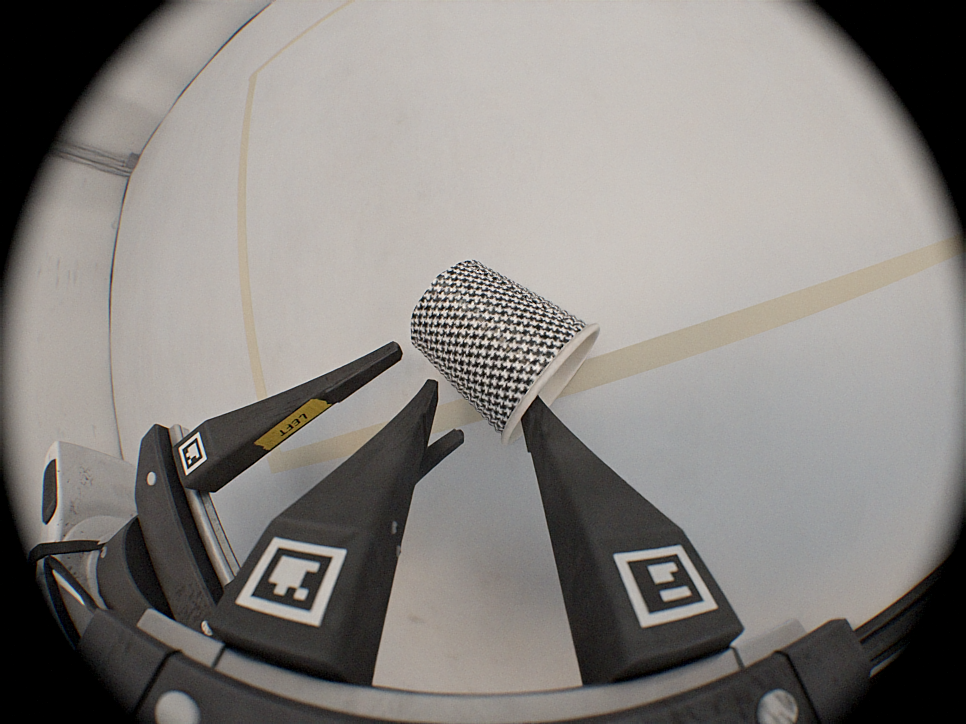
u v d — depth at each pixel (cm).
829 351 11.6
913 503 8.9
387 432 8.2
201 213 25.3
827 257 11.3
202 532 9.0
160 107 32.3
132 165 38.0
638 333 14.7
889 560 9.3
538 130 15.5
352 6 19.8
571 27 14.4
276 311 21.1
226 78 26.6
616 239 14.7
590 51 14.3
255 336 21.9
